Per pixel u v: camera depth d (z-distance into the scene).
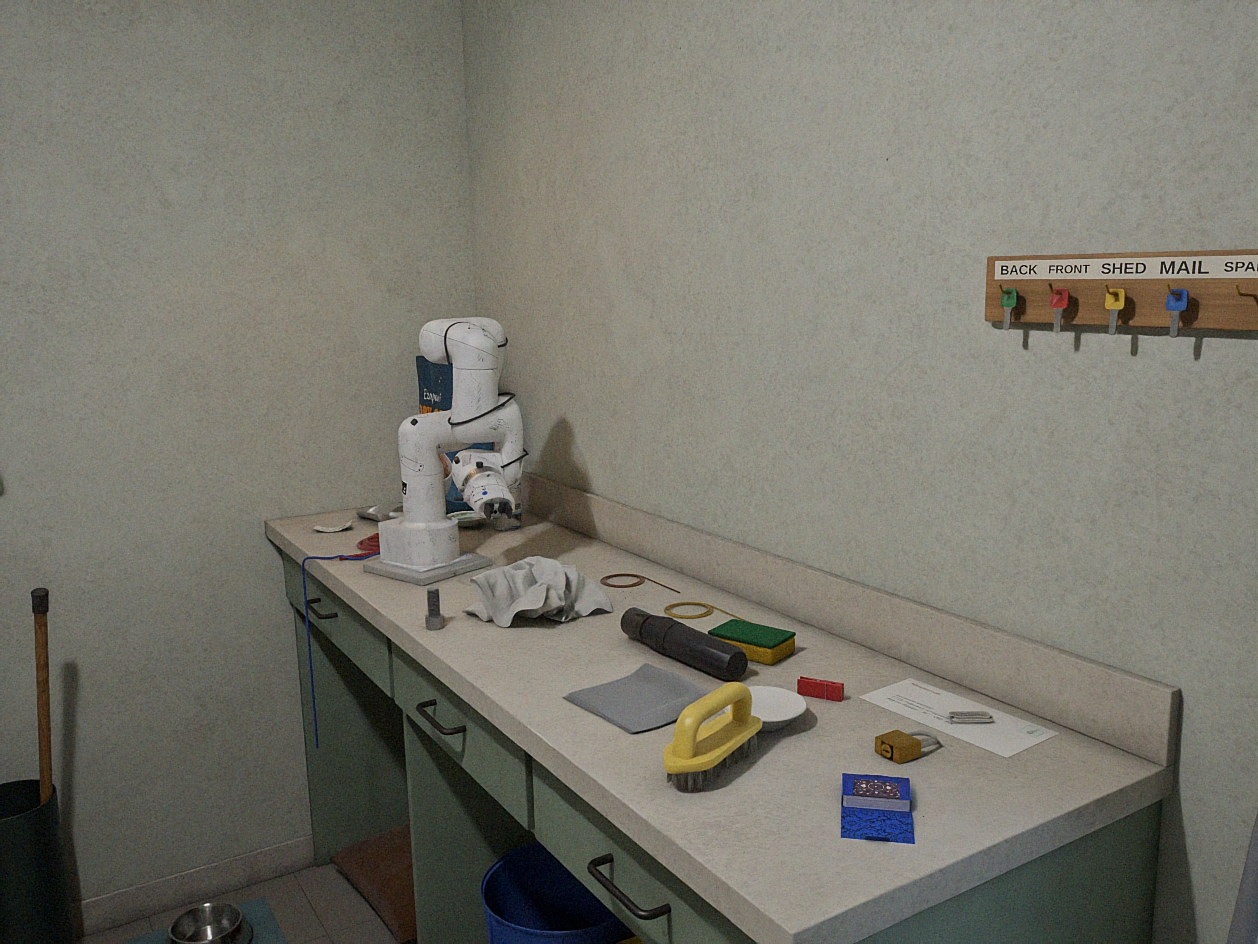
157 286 2.284
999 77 1.281
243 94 2.319
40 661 2.073
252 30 2.310
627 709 1.351
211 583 2.435
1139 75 1.132
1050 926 1.120
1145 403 1.169
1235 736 1.126
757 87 1.661
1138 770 1.173
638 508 2.114
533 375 2.443
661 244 1.938
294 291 2.438
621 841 1.206
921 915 1.002
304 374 2.478
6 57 2.081
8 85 2.089
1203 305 1.086
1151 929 1.232
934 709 1.343
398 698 1.853
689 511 1.960
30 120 2.117
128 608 2.348
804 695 1.395
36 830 2.123
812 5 1.537
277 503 2.488
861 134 1.484
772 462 1.736
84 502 2.270
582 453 2.286
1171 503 1.157
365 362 2.550
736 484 1.827
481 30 2.468
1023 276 1.265
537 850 2.032
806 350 1.634
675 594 1.844
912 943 1.001
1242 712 1.116
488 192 2.536
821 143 1.554
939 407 1.421
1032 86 1.244
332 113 2.425
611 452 2.179
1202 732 1.156
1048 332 1.264
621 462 2.150
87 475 2.266
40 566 2.244
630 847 1.189
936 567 1.458
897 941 0.989
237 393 2.404
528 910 2.033
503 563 2.063
